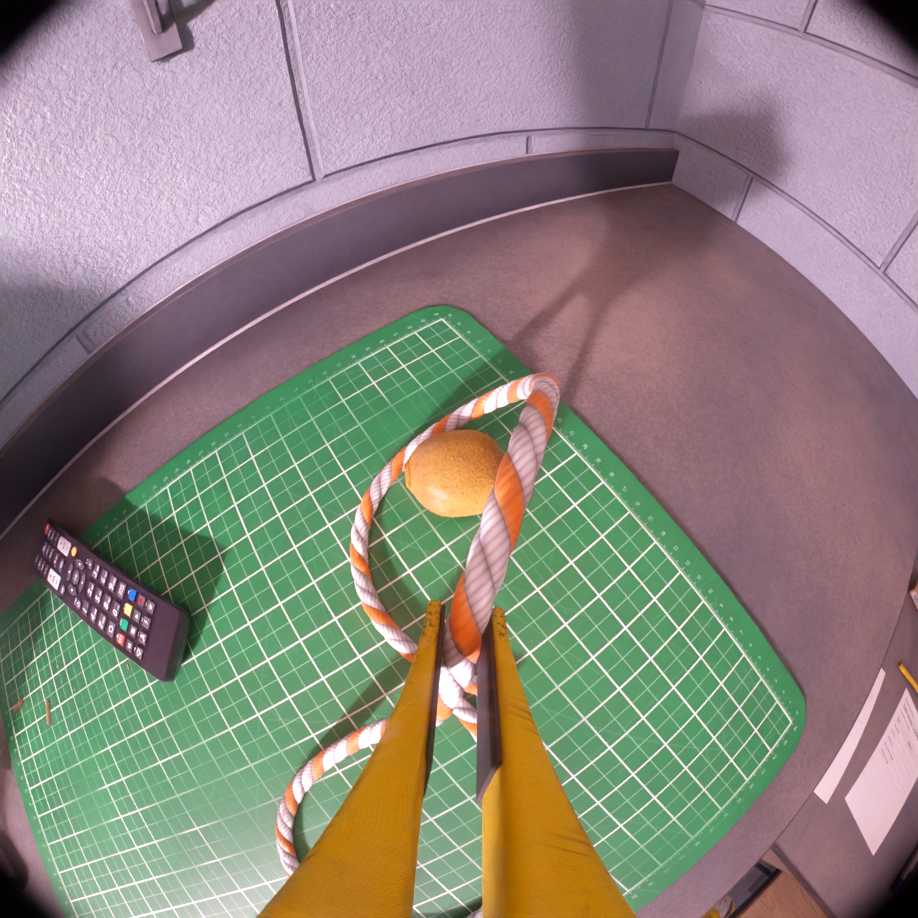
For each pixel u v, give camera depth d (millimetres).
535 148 361
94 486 249
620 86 316
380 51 189
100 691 166
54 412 218
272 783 156
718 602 203
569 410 269
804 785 131
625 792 153
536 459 104
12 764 113
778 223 391
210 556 222
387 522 234
